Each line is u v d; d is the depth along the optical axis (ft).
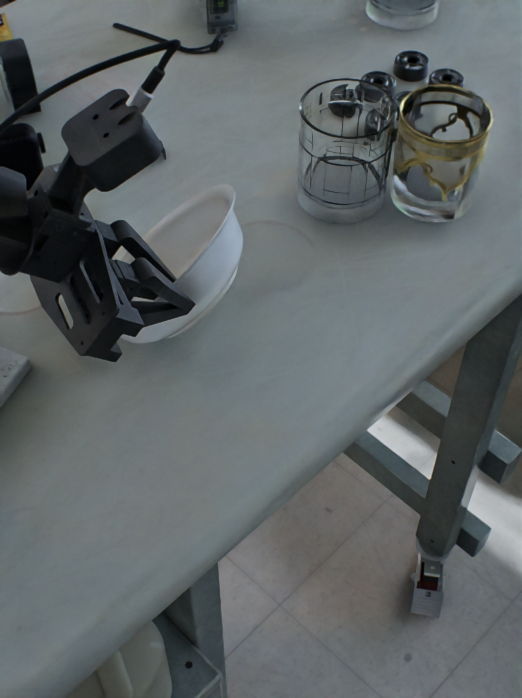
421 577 5.621
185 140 3.118
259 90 3.286
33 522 2.246
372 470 5.845
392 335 2.604
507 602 5.841
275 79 3.326
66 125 1.876
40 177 2.146
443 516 5.267
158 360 2.549
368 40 3.475
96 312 1.887
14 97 3.110
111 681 2.634
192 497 2.289
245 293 2.699
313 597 5.860
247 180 2.997
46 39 3.475
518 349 4.148
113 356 1.928
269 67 3.370
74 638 2.071
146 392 2.483
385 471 5.732
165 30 3.512
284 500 2.395
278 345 2.582
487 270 2.757
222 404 2.459
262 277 2.738
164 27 3.524
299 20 3.554
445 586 5.907
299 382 2.504
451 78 3.266
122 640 2.155
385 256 2.791
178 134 3.138
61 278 1.996
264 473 2.332
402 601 5.845
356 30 3.514
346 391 2.486
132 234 2.126
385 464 5.710
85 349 1.887
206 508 2.270
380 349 2.574
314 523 6.178
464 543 5.526
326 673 5.566
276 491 2.336
